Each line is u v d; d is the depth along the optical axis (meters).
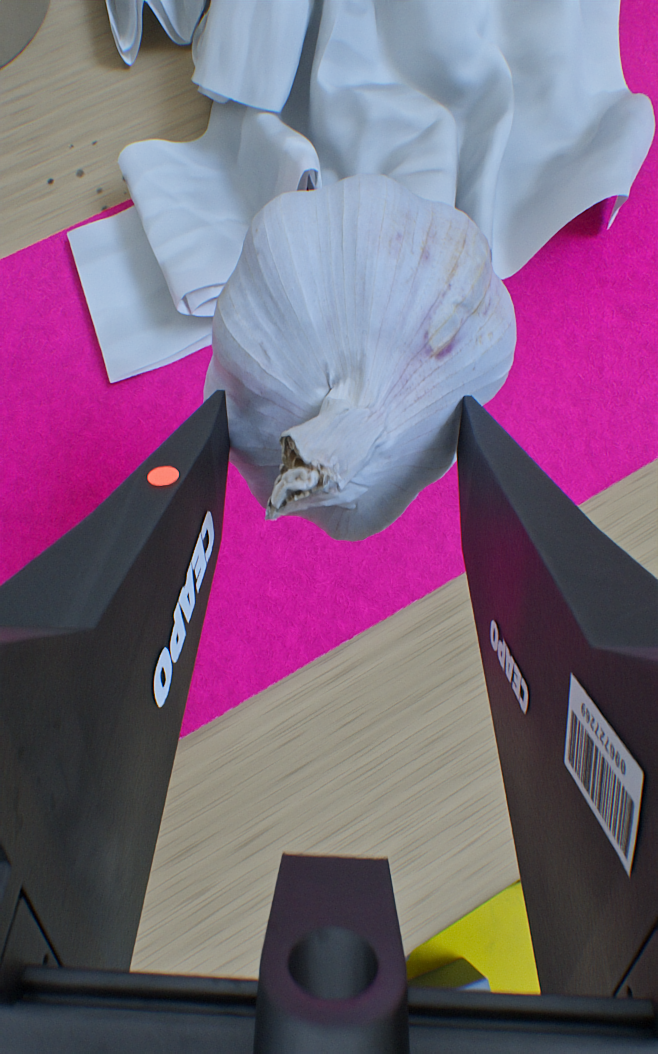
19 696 0.063
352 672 0.240
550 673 0.085
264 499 0.133
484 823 0.229
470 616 0.245
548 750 0.088
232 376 0.122
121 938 0.094
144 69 0.298
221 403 0.120
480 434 0.111
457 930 0.795
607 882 0.074
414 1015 0.064
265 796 0.230
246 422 0.125
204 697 0.233
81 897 0.080
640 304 0.273
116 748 0.086
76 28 0.302
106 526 0.091
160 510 0.094
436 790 0.231
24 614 0.078
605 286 0.275
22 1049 0.050
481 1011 0.063
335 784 0.231
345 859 0.063
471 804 0.231
